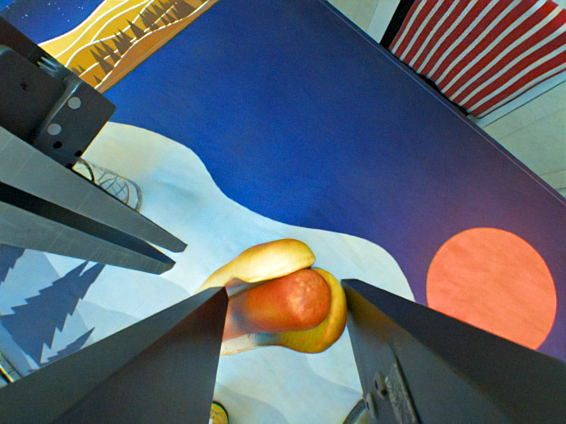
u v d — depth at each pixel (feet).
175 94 1.357
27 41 0.336
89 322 1.202
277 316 0.268
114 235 0.380
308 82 1.376
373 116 1.355
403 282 1.244
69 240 0.323
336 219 1.280
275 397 1.170
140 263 0.378
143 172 1.300
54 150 0.395
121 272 1.234
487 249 1.270
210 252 1.252
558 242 1.278
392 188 1.305
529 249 1.272
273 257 0.286
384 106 1.363
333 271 1.247
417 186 1.307
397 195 1.300
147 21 1.401
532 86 2.288
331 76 1.382
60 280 1.226
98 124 0.436
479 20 2.217
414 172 1.317
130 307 1.214
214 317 0.299
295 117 1.349
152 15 1.406
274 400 1.168
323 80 1.378
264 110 1.352
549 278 1.255
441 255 1.263
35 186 0.292
